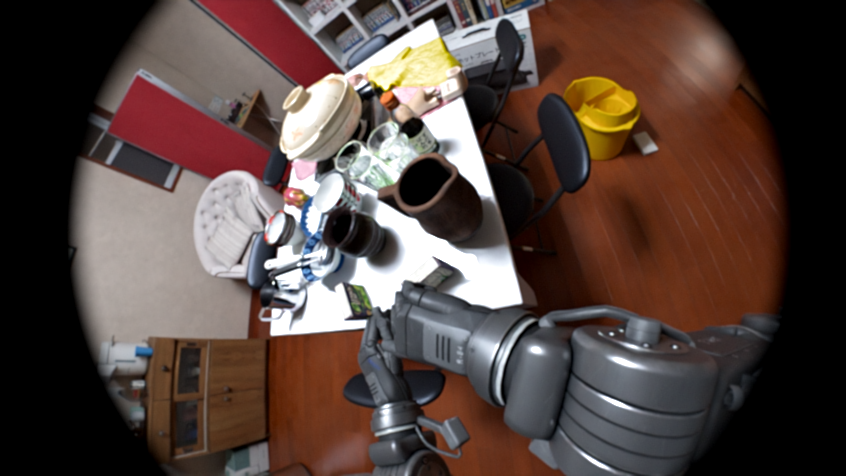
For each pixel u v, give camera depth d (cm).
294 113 59.5
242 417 131.3
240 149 195.2
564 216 104.0
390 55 91.4
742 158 70.0
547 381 9.7
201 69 181.1
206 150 175.0
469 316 16.0
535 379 10.0
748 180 67.2
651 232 84.1
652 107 96.6
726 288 63.8
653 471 5.5
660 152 90.0
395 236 56.9
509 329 12.8
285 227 65.8
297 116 58.4
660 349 7.6
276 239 70.3
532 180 116.9
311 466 120.2
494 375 11.9
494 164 80.3
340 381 131.5
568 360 9.6
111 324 100.4
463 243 48.0
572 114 46.8
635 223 88.2
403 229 56.4
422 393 44.5
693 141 83.1
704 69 85.9
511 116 135.5
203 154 174.9
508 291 40.8
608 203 96.1
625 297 82.2
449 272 45.6
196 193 179.0
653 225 84.3
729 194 70.7
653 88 98.4
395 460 19.3
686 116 87.0
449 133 59.7
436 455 20.9
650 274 80.0
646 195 88.8
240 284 197.0
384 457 20.0
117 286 110.1
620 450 6.4
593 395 7.9
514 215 70.7
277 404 150.5
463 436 18.9
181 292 149.6
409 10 168.6
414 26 176.2
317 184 82.1
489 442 86.6
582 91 98.8
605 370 7.8
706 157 78.8
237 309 187.3
